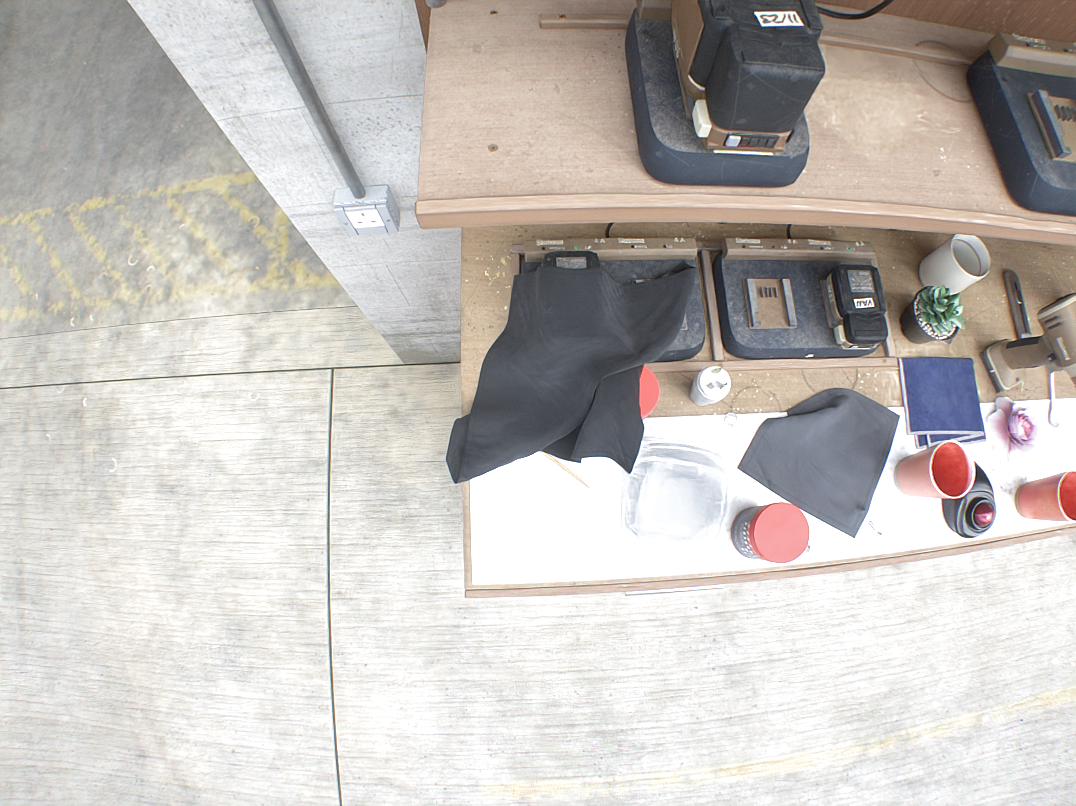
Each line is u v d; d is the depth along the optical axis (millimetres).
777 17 306
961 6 459
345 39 543
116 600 1557
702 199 415
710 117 356
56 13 2114
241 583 1586
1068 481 705
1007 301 849
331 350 1746
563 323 703
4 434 1664
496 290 833
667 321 750
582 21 453
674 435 788
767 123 346
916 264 858
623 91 446
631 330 746
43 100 1993
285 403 1707
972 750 1487
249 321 1764
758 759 1498
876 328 733
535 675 1550
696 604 1599
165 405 1699
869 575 1618
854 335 731
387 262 1076
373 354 1745
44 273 1803
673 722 1524
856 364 806
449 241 1012
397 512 1643
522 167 428
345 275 1118
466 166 427
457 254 1063
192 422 1689
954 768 1475
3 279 1797
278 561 1604
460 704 1528
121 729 1465
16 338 1744
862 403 801
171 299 1780
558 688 1543
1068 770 1465
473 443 762
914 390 803
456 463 787
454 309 1331
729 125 350
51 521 1604
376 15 516
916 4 466
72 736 1450
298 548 1614
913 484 722
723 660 1564
